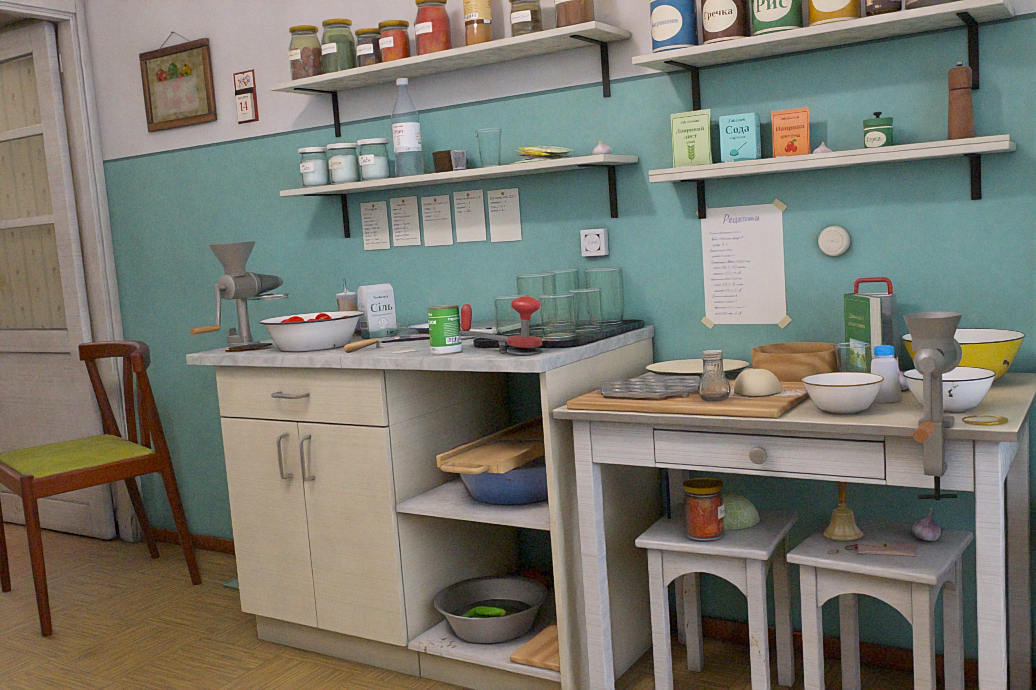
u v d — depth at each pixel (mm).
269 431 2616
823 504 2419
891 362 1913
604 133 2601
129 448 3200
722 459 1937
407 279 3025
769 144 2371
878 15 2014
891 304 2170
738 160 2335
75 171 3764
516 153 2755
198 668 2660
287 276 3299
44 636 2961
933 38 2147
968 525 2244
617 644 2419
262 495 2665
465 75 2811
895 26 2064
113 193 3734
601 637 2143
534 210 2748
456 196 2880
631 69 2536
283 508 2627
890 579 1926
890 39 2194
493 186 2811
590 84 2604
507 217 2795
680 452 1984
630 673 2447
